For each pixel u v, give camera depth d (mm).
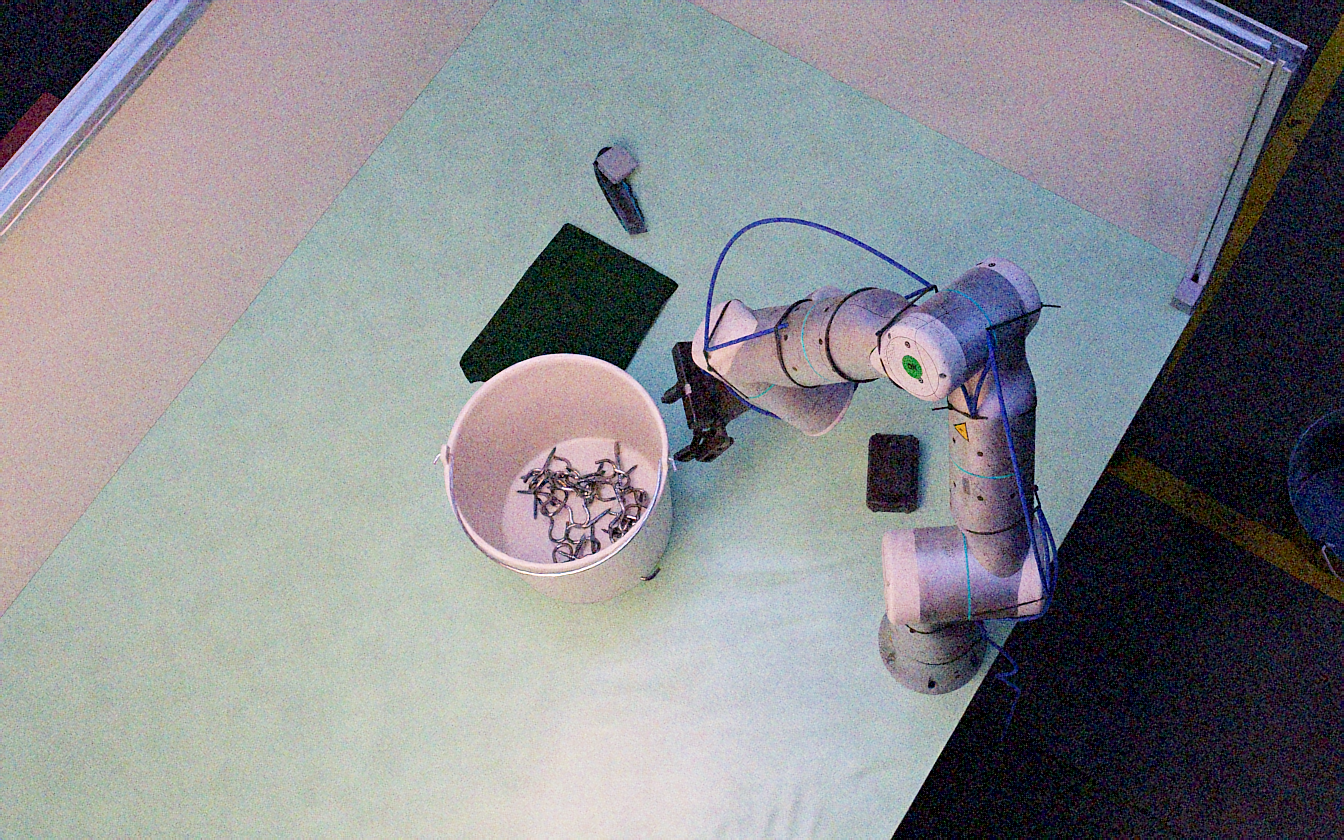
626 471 2688
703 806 2476
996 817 3256
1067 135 2716
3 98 3951
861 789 2484
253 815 2472
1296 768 3288
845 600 2603
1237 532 3489
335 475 2693
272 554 2640
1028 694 3355
